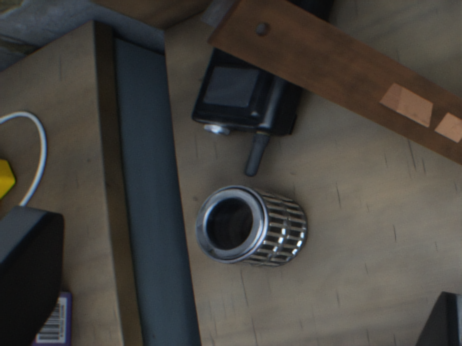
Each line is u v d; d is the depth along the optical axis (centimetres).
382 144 38.8
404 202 38.0
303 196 41.0
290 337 41.0
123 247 44.7
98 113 45.1
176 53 46.2
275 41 23.6
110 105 46.1
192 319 49.1
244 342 42.5
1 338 10.0
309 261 40.6
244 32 22.9
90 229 44.7
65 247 45.8
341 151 39.9
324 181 40.4
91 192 44.9
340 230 39.8
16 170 48.8
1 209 49.4
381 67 26.1
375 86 26.5
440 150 29.9
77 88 46.2
